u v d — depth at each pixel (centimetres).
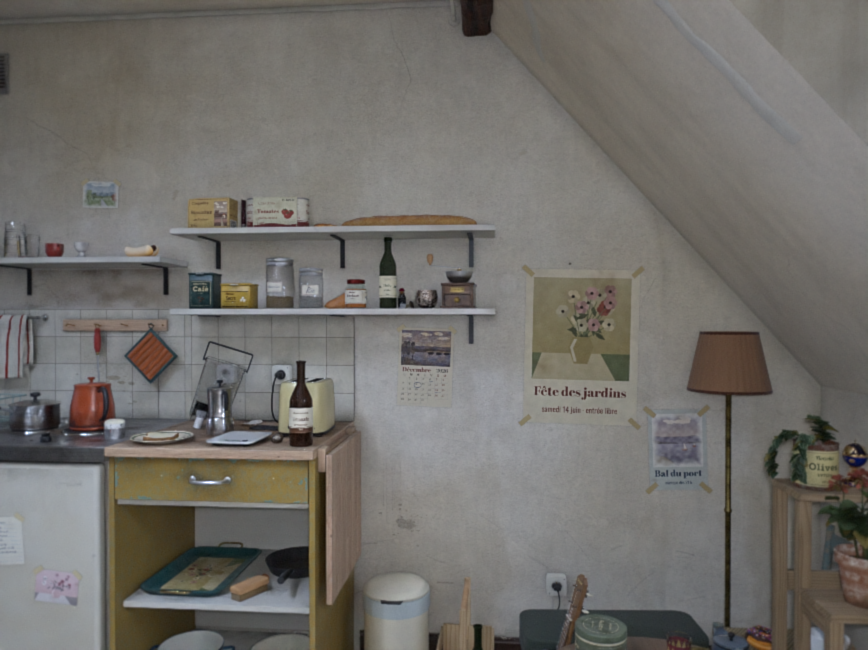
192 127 260.6
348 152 255.3
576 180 247.8
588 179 247.4
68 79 264.9
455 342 252.4
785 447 242.3
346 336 255.3
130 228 263.3
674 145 191.4
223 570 234.5
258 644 225.5
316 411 219.1
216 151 259.9
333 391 235.7
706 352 224.4
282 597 212.3
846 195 139.4
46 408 231.5
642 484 246.9
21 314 266.9
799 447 157.3
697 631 213.8
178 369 261.4
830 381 229.2
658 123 189.3
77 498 204.8
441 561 253.9
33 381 266.8
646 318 246.1
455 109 251.5
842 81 122.4
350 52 254.8
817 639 186.8
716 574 244.9
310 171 256.6
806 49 122.9
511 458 251.1
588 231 247.6
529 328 249.7
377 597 226.9
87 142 264.5
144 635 222.4
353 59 254.7
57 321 265.6
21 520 206.3
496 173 250.4
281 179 257.7
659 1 143.0
